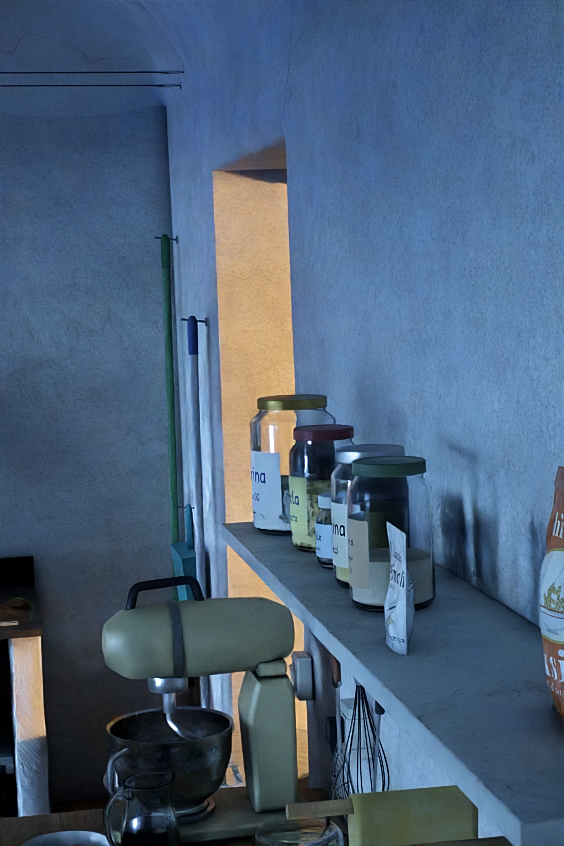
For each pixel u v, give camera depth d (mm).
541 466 1699
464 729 1361
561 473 1394
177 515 4661
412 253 2160
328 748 2891
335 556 1974
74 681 4831
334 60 2551
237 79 3465
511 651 1624
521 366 1747
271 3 3028
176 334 4794
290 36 2871
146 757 2644
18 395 4723
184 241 4464
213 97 3807
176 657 2666
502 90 1763
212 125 3844
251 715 2707
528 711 1407
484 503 1901
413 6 2088
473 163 1878
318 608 1859
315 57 2682
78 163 4696
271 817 2707
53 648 4809
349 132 2480
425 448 2148
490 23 1791
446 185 1988
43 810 4275
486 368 1867
